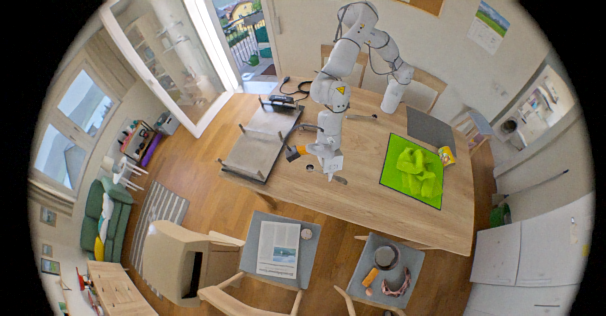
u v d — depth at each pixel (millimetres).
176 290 542
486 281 799
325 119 401
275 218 946
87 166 737
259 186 699
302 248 888
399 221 626
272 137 747
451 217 613
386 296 772
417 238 598
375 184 681
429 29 547
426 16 456
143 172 1693
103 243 868
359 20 245
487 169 1474
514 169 1020
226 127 1780
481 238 1100
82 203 700
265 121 784
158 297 1127
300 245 893
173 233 666
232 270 1152
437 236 592
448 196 646
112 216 1036
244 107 1874
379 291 786
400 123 787
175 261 584
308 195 678
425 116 806
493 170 1451
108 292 531
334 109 363
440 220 613
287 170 717
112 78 617
